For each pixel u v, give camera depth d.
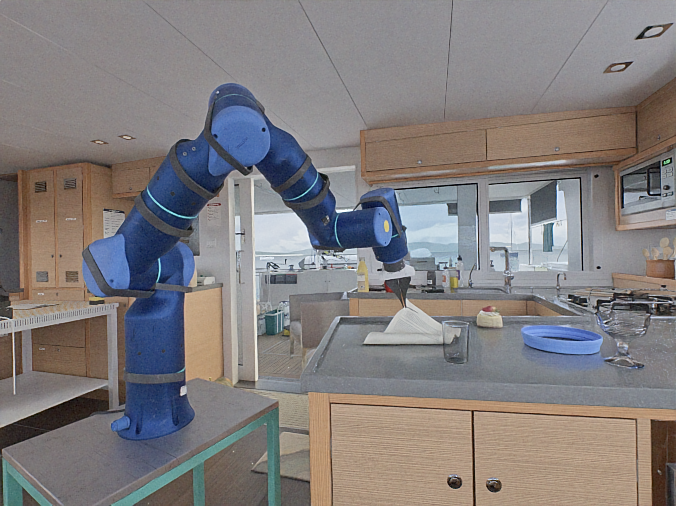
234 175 3.024
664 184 1.656
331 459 0.682
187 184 0.591
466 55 1.441
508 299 1.827
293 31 1.287
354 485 0.665
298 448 2.016
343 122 2.197
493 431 0.621
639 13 1.170
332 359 0.813
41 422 2.414
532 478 0.610
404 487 0.649
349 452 0.667
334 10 1.175
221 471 1.825
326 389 0.663
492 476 0.621
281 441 2.096
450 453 0.634
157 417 0.725
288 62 1.498
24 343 2.806
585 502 0.595
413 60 1.483
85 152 2.669
